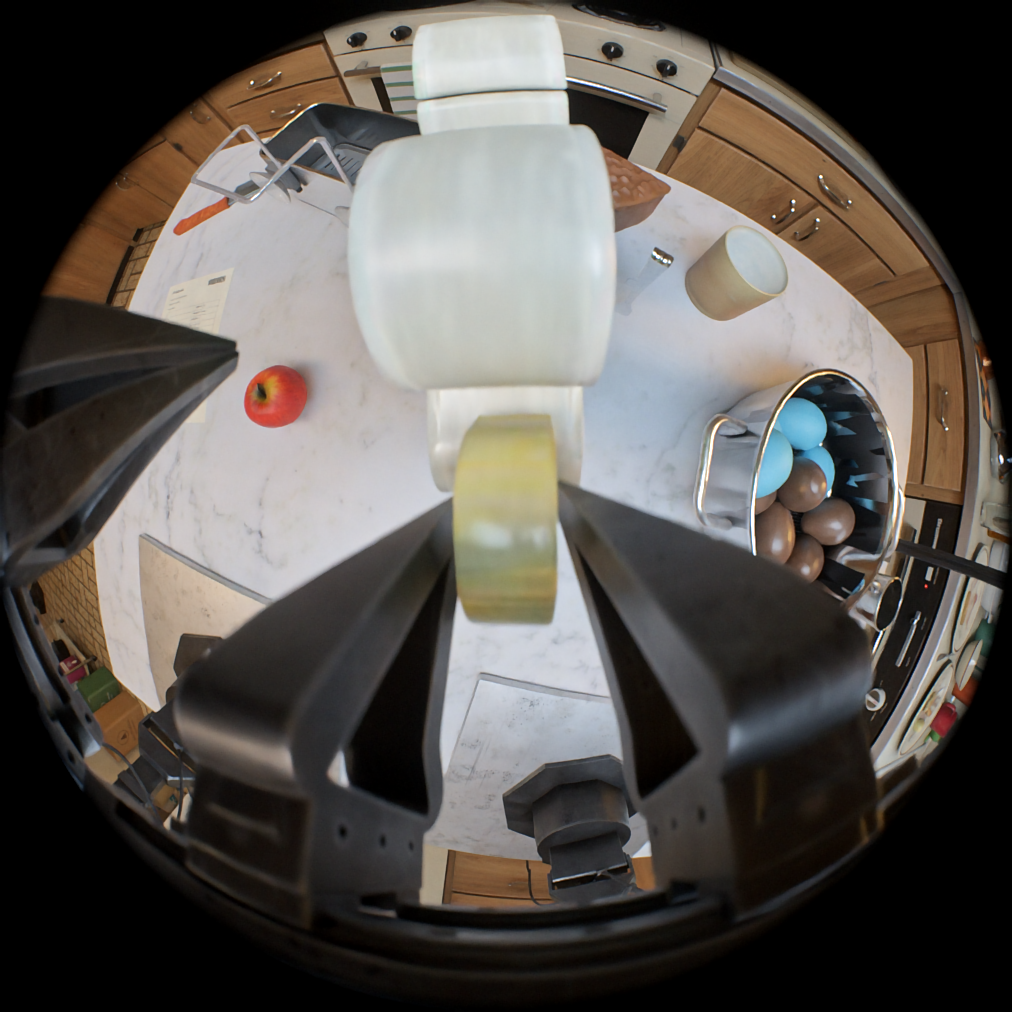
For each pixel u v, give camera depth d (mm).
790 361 360
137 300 337
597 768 403
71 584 1282
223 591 380
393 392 367
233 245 335
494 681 394
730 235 263
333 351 360
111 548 389
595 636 75
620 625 68
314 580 55
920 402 503
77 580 1276
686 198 332
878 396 362
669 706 56
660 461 377
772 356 360
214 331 351
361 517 383
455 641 401
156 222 906
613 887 250
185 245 329
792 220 559
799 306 349
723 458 318
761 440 254
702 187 611
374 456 375
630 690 60
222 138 496
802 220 524
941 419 413
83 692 1074
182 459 373
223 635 388
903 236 299
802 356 358
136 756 1175
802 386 305
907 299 493
